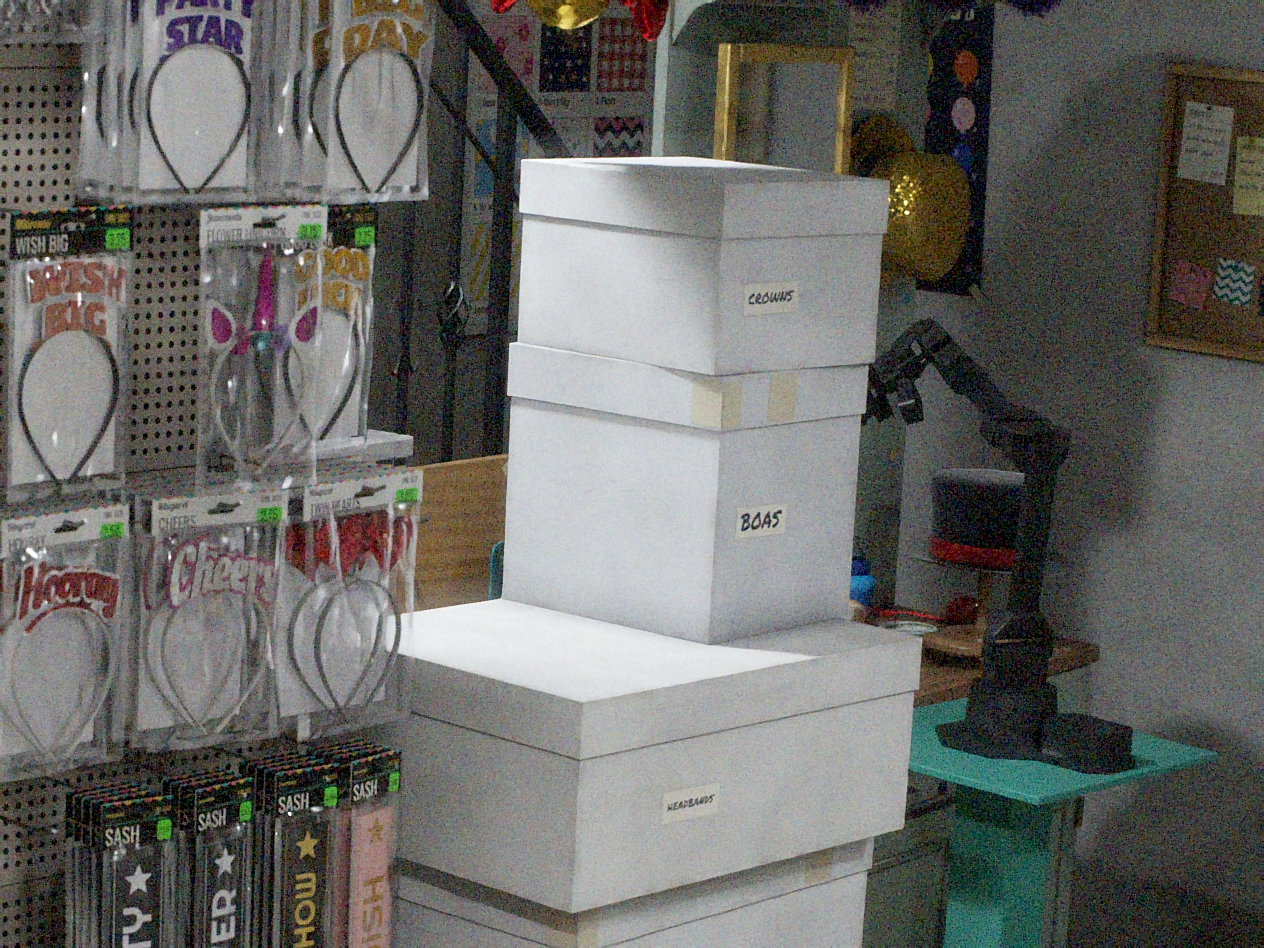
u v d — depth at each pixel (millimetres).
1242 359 5885
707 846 3385
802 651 3474
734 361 3434
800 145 4960
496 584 4627
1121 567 6117
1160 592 6069
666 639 3504
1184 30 5861
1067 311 6114
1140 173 5967
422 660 3361
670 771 3321
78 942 3132
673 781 3327
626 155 6413
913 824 4976
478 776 3328
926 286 6310
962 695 5001
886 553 5509
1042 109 6084
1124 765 4488
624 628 3550
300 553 3188
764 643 3505
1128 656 6134
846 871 3637
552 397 3582
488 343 4790
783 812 3463
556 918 3332
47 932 3312
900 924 4995
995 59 6134
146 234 3229
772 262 3446
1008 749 4548
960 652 5071
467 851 3353
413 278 6011
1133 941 6212
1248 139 5799
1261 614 5934
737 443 3459
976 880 4638
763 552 3527
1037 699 4555
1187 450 5988
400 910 3494
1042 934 5349
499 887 3326
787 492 3540
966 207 5244
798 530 3567
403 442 4596
